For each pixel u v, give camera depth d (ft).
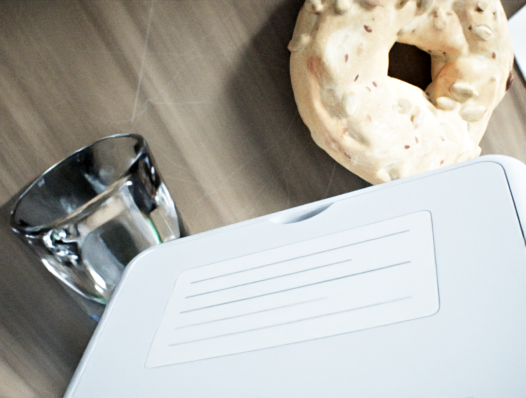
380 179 0.737
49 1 0.650
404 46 0.786
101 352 0.296
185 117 0.733
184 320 0.289
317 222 0.309
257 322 0.266
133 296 0.325
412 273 0.249
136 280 0.337
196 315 0.288
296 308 0.263
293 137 0.780
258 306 0.275
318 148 0.794
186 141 0.742
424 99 0.761
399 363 0.214
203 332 0.276
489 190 0.270
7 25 0.644
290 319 0.259
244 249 0.317
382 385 0.210
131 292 0.329
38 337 0.762
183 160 0.748
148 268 0.342
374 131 0.695
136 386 0.264
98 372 0.284
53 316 0.760
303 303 0.263
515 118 0.870
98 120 0.705
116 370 0.279
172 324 0.291
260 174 0.782
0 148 0.681
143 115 0.718
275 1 0.721
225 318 0.278
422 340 0.218
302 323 0.253
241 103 0.748
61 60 0.673
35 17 0.651
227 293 0.292
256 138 0.766
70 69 0.679
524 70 0.842
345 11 0.650
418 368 0.209
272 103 0.759
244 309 0.277
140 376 0.269
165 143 0.736
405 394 0.202
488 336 0.206
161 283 0.324
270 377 0.236
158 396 0.253
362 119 0.692
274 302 0.272
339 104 0.687
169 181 0.751
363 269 0.265
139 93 0.709
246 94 0.746
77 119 0.697
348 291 0.257
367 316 0.241
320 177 0.807
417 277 0.246
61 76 0.678
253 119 0.758
